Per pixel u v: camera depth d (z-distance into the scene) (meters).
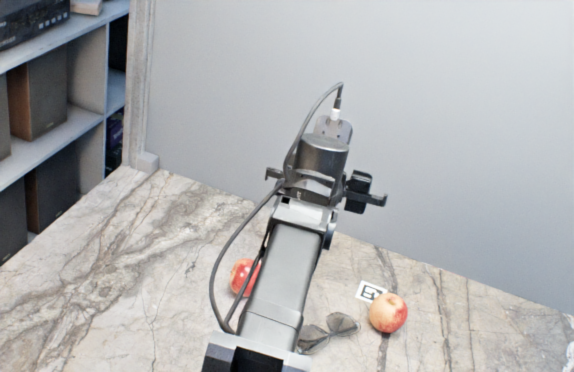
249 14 1.260
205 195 1.475
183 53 1.355
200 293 1.206
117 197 1.410
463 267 1.375
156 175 1.508
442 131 1.240
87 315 1.112
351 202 0.879
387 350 1.168
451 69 1.175
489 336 1.245
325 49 1.241
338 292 1.276
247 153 1.425
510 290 1.363
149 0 1.290
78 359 1.031
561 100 1.134
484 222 1.305
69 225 1.303
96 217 1.340
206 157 1.470
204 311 1.169
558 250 1.278
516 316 1.309
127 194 1.426
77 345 1.054
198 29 1.315
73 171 2.422
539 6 1.071
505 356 1.207
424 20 1.148
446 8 1.125
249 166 1.440
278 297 0.570
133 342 1.080
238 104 1.370
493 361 1.190
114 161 2.640
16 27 1.803
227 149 1.438
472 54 1.148
